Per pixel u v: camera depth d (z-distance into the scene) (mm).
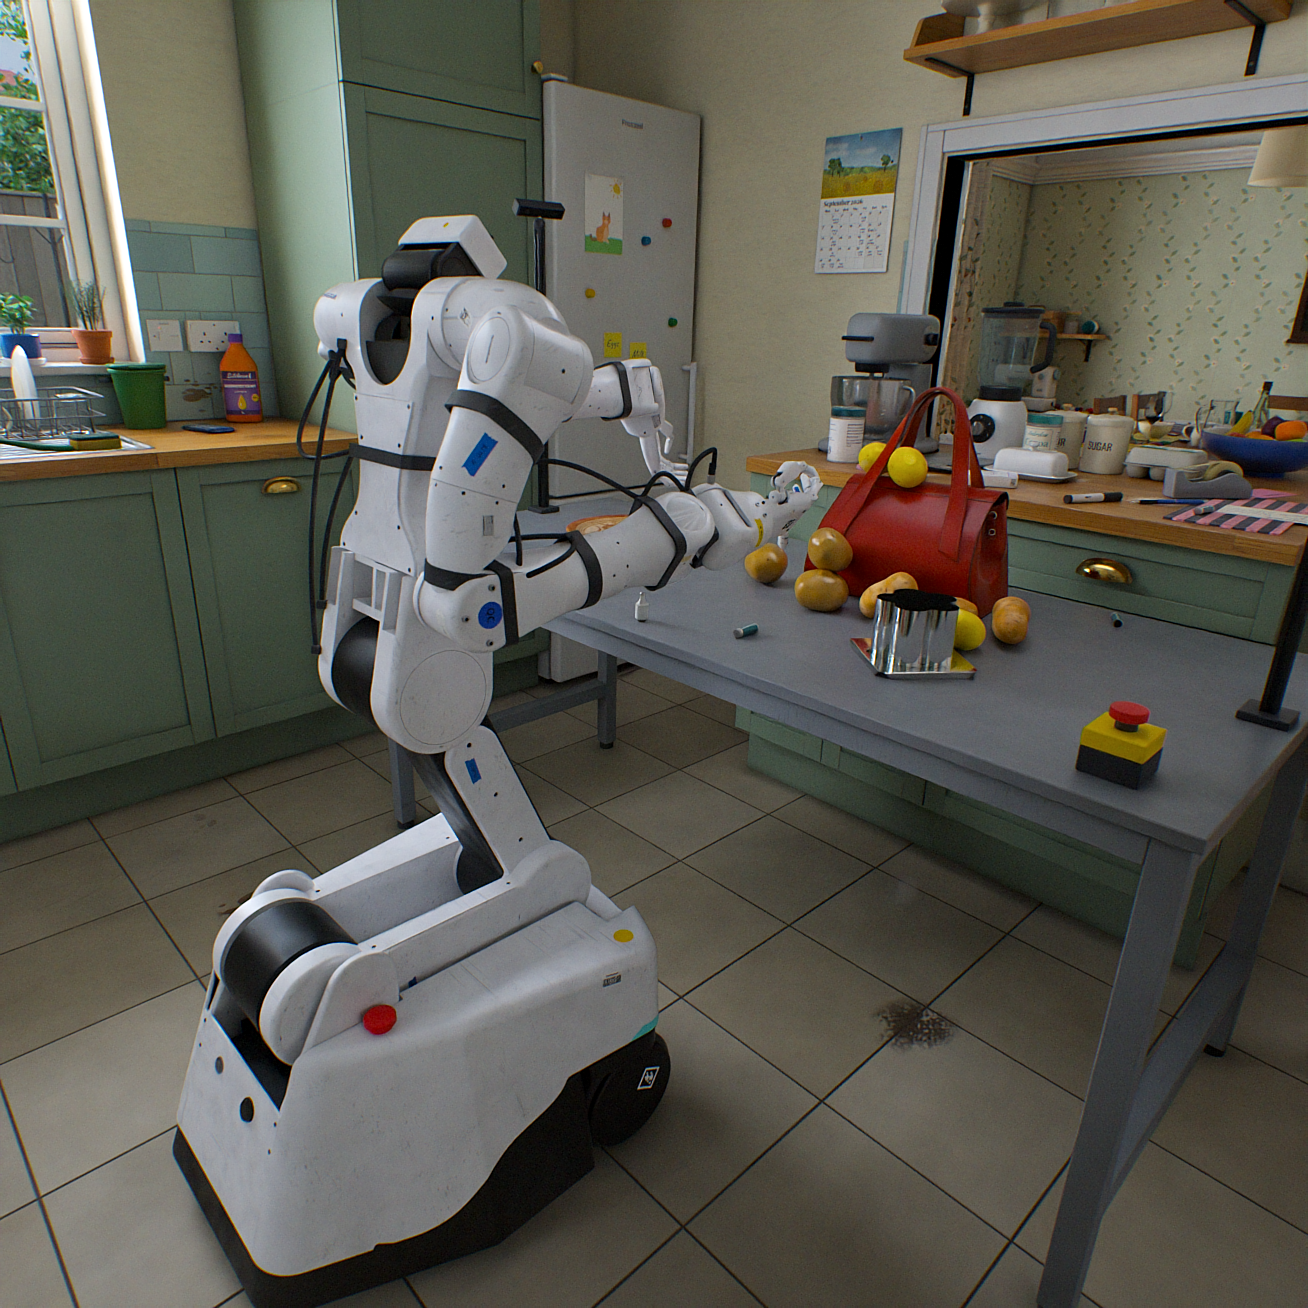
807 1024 1697
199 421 2705
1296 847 2129
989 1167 1418
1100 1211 1128
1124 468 2261
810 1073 1587
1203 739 1134
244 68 2529
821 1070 1594
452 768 1233
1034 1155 1441
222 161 2596
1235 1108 1538
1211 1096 1561
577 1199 1349
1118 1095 1051
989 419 2246
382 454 1094
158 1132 1441
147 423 2500
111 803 2349
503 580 948
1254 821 1913
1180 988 1815
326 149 2304
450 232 1056
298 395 2743
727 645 1417
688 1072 1582
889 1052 1637
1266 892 1520
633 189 2790
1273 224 4840
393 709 1104
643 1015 1331
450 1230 1191
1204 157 4958
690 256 3021
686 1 2866
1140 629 1544
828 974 1829
